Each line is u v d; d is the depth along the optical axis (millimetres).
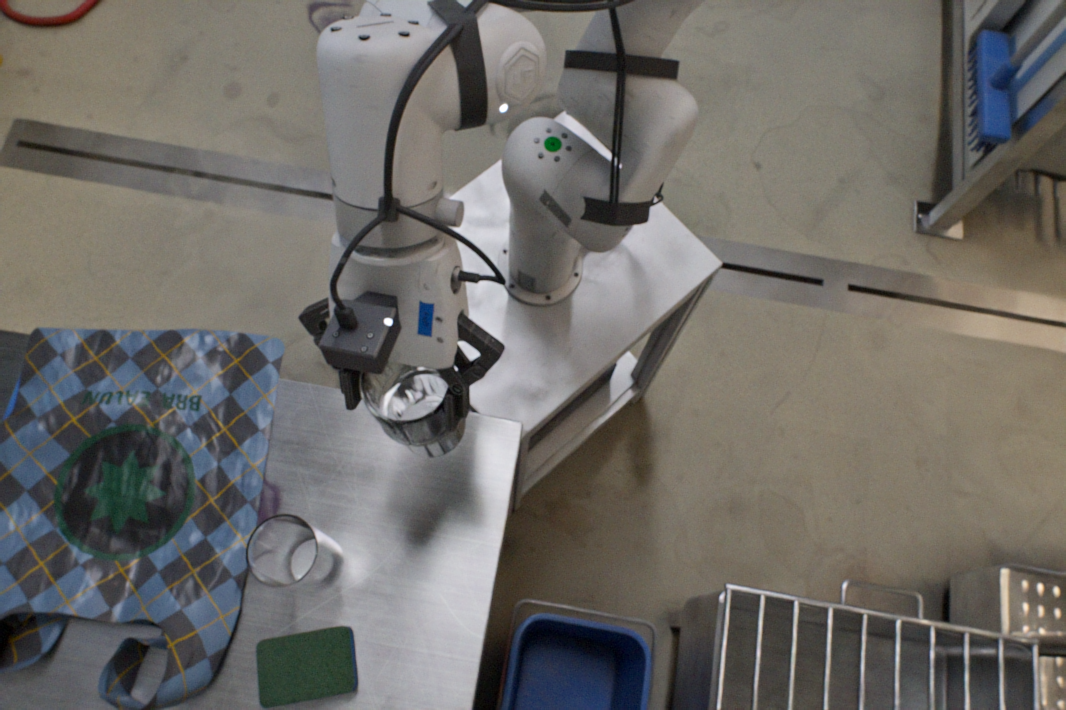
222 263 1947
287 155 2046
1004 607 1515
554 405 1133
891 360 1931
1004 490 1841
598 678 1679
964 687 1222
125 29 2149
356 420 938
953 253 2027
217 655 837
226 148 2046
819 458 1849
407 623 870
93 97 2079
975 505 1828
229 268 1944
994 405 1904
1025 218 2066
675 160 886
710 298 1964
